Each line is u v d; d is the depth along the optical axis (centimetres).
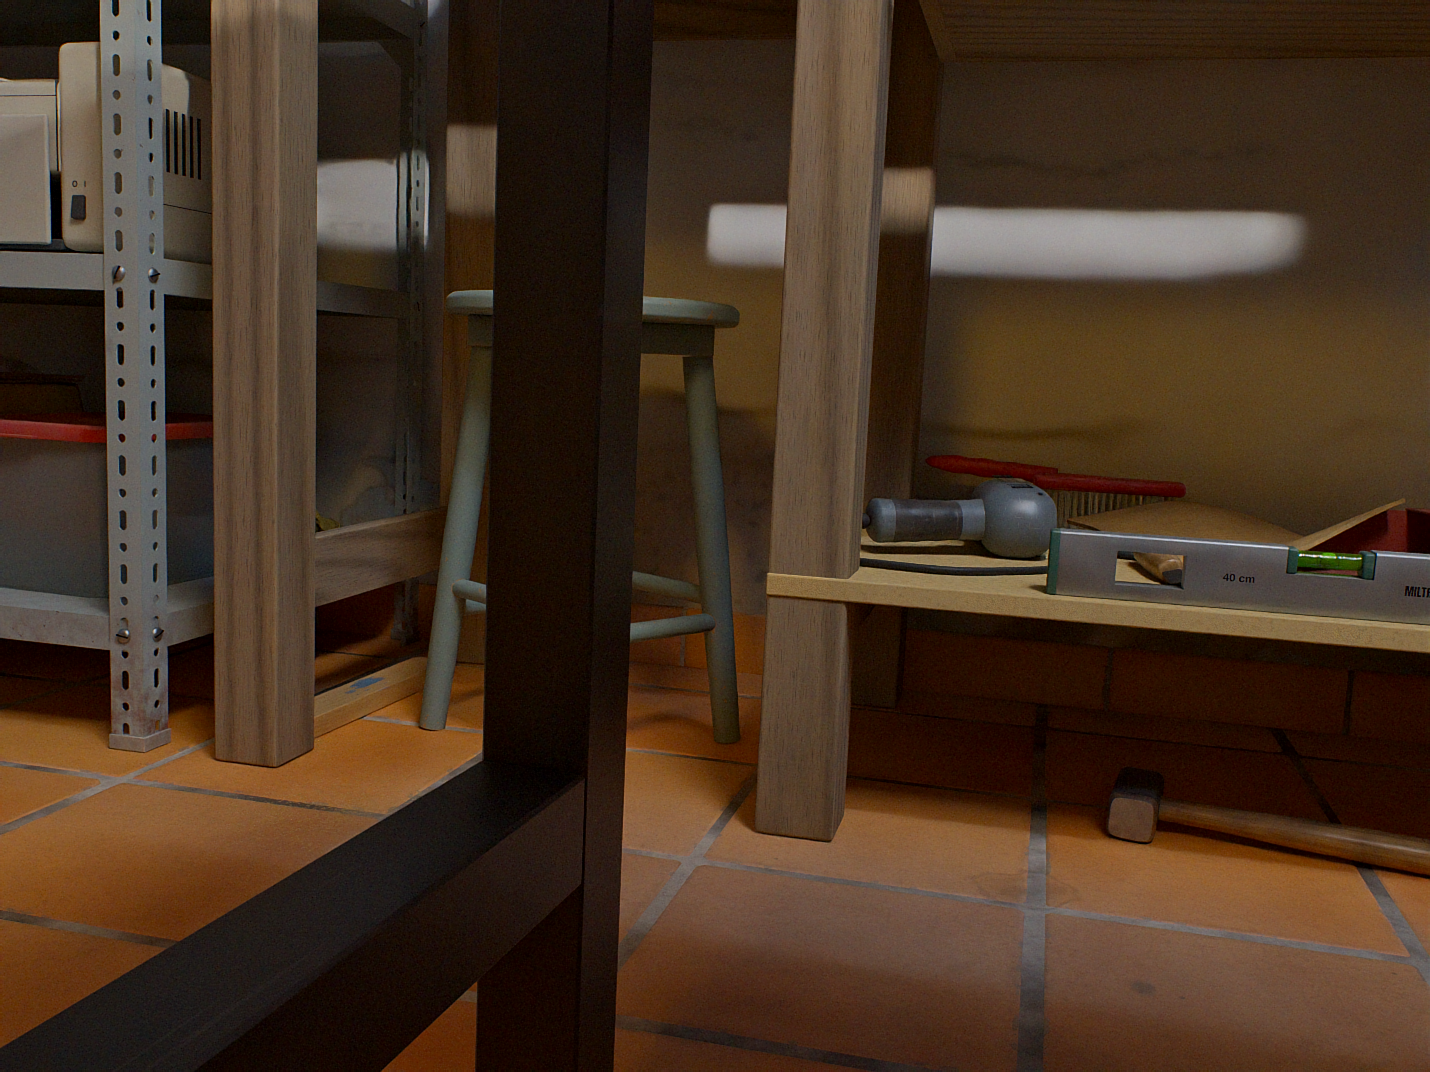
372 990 36.3
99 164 121.3
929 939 89.8
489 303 119.1
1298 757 139.4
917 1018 78.7
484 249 156.7
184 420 149.0
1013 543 118.6
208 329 180.0
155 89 117.1
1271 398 147.4
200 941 35.0
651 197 162.4
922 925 92.0
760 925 90.8
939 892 98.4
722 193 160.1
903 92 142.5
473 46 154.0
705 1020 77.3
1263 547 97.3
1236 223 146.2
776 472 104.6
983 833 111.3
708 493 130.2
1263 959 89.1
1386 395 144.4
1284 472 148.0
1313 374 146.0
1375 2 112.7
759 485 163.3
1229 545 97.8
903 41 141.9
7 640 165.0
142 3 114.6
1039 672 156.4
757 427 162.5
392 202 171.0
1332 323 144.9
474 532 132.0
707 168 160.2
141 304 117.5
